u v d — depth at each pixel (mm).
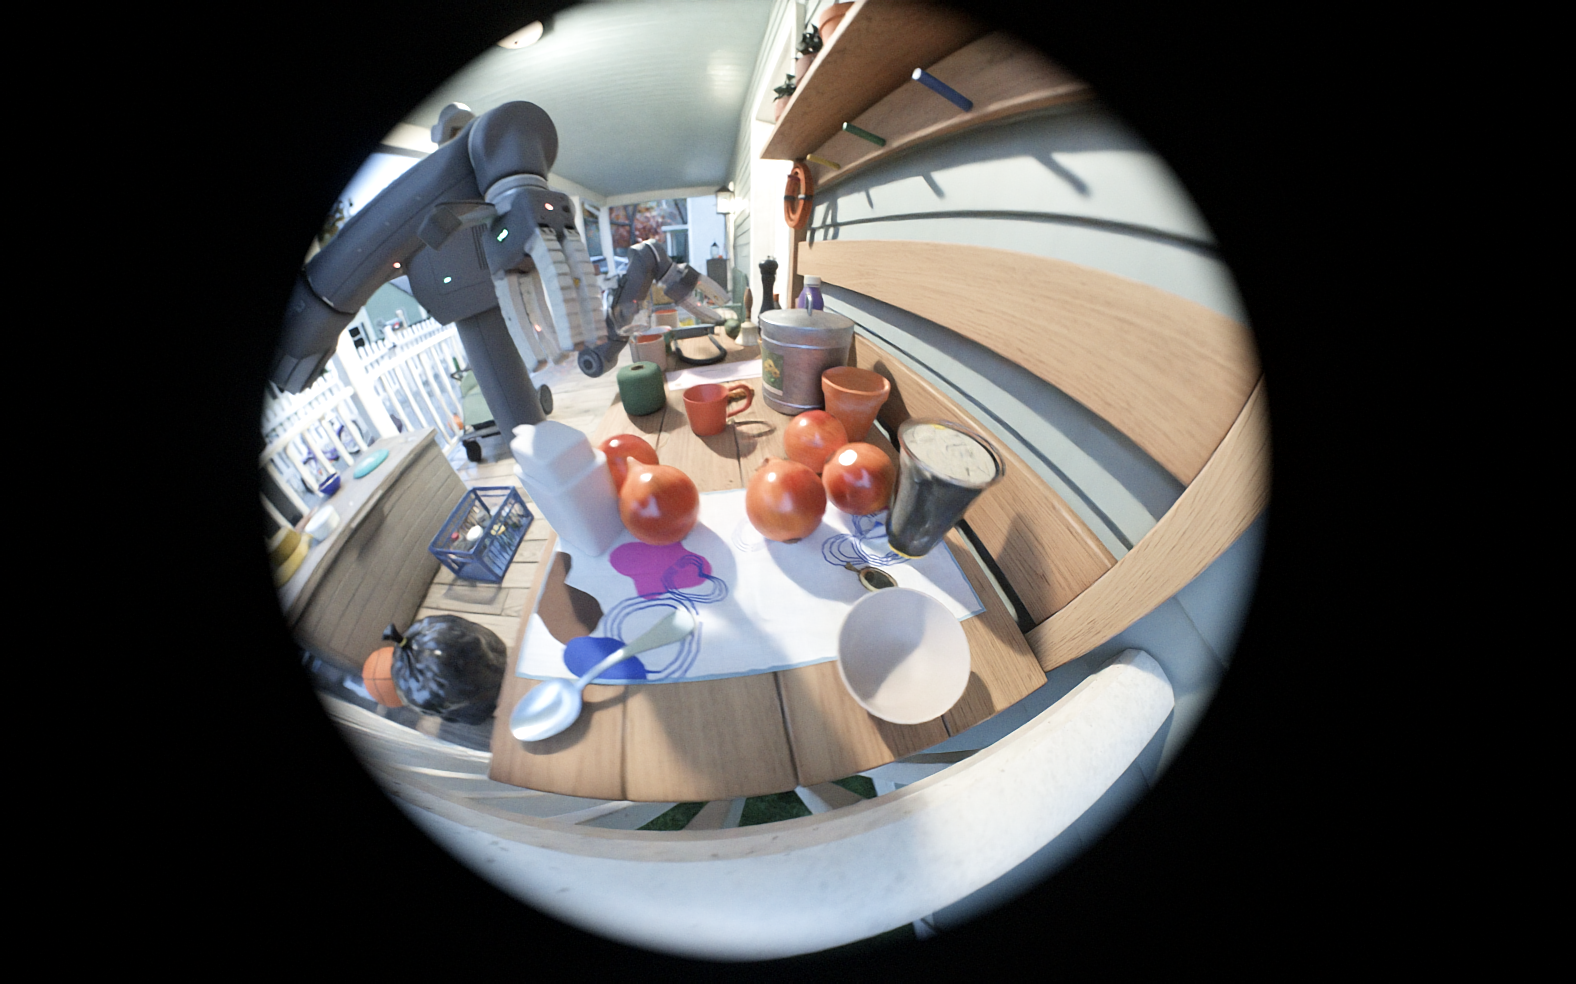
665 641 212
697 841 84
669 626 225
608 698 177
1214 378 65
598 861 62
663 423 482
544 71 691
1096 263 143
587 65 773
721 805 218
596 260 5057
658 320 863
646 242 577
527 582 1068
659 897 51
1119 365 130
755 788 136
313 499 1183
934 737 155
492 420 1743
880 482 280
